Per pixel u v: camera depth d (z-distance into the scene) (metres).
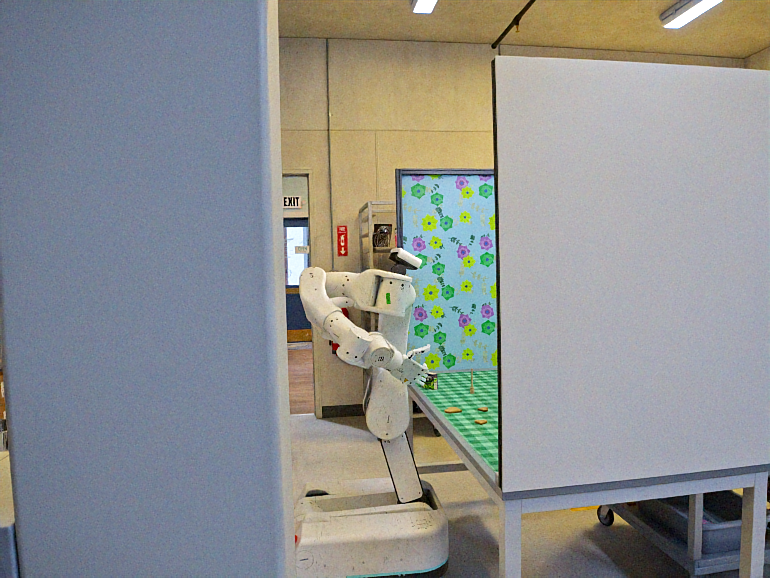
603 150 1.337
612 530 2.529
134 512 0.138
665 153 1.360
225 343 0.139
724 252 1.394
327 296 1.766
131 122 0.134
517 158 1.307
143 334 0.136
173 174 0.136
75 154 0.133
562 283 1.335
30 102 0.130
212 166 0.137
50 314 0.133
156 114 0.135
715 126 1.377
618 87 1.336
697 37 4.555
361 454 3.696
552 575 2.179
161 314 0.137
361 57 4.547
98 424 0.136
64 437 0.135
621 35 4.523
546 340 1.335
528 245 1.319
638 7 4.003
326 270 4.575
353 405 4.647
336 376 4.620
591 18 4.196
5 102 0.130
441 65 4.645
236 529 0.142
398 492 2.021
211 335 0.139
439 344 2.896
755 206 1.402
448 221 2.877
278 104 0.186
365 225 4.606
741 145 1.390
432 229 2.867
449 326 2.900
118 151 0.134
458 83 4.671
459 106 4.680
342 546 1.802
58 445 0.135
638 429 1.379
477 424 1.910
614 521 2.617
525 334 1.326
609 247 1.348
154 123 0.135
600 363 1.357
